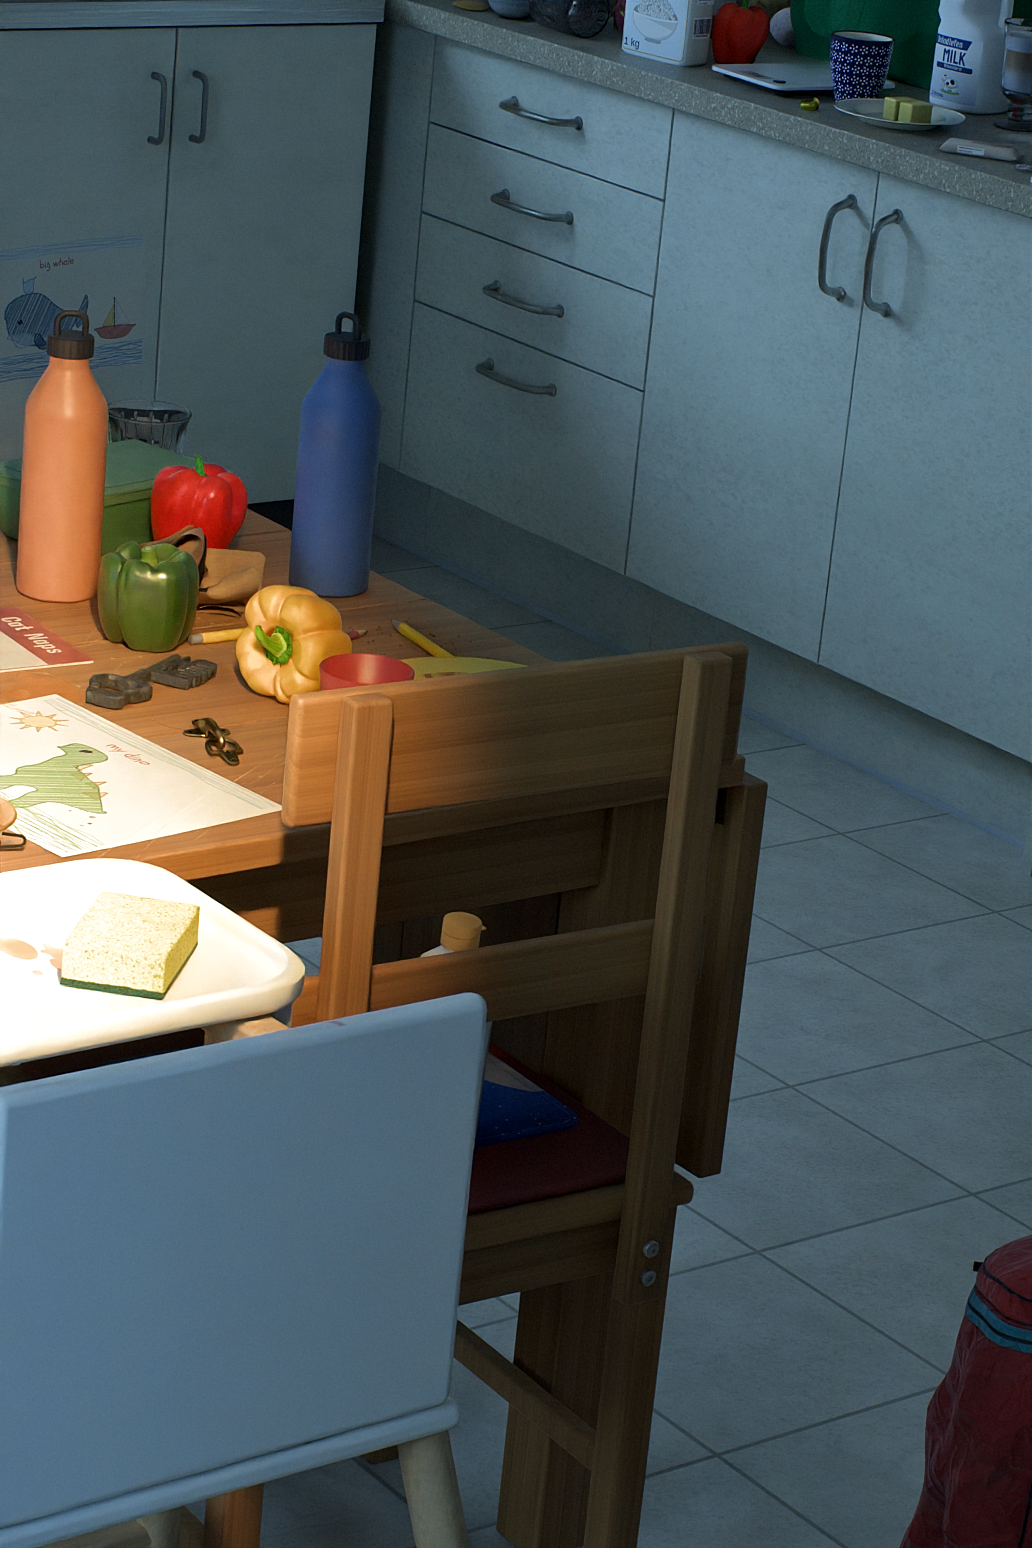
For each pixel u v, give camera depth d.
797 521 5.332
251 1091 2.202
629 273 5.559
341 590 3.395
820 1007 4.560
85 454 3.268
